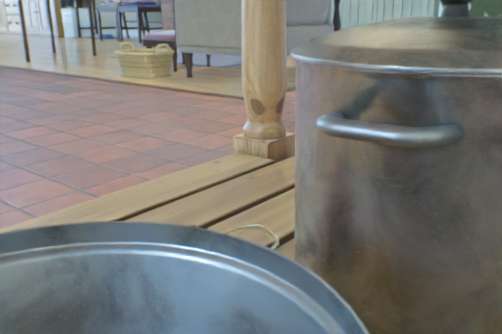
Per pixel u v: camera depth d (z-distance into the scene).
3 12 9.008
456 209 0.302
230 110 2.297
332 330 0.206
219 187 0.666
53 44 5.332
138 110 2.322
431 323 0.327
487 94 0.280
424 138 0.264
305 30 3.147
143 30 6.653
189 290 0.272
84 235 0.278
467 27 0.320
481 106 0.282
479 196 0.297
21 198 1.265
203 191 0.652
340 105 0.326
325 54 0.332
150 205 0.609
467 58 0.281
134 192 0.652
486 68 0.272
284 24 0.770
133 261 0.278
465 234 0.305
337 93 0.327
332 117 0.294
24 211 1.184
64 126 2.027
